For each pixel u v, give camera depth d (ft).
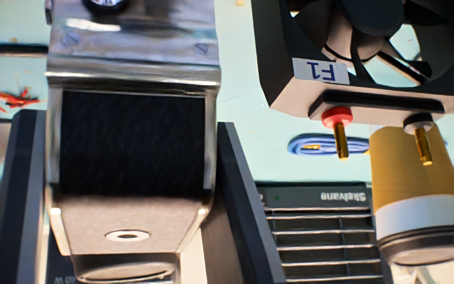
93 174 0.380
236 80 1.044
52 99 0.376
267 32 0.600
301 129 1.296
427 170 1.090
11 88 1.008
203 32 0.418
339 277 1.570
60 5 0.399
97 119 0.382
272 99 0.596
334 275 1.590
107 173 0.382
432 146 1.123
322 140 1.332
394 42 0.957
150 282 1.403
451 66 0.612
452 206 1.059
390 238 1.079
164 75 0.385
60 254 1.421
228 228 0.400
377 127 1.203
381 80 1.090
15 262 0.318
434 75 0.654
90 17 0.401
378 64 1.027
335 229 1.632
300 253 1.597
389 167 1.131
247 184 0.428
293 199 1.642
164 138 0.393
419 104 0.596
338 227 1.658
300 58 0.546
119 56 0.387
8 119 1.122
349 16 0.604
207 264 0.451
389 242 1.083
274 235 1.586
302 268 1.579
